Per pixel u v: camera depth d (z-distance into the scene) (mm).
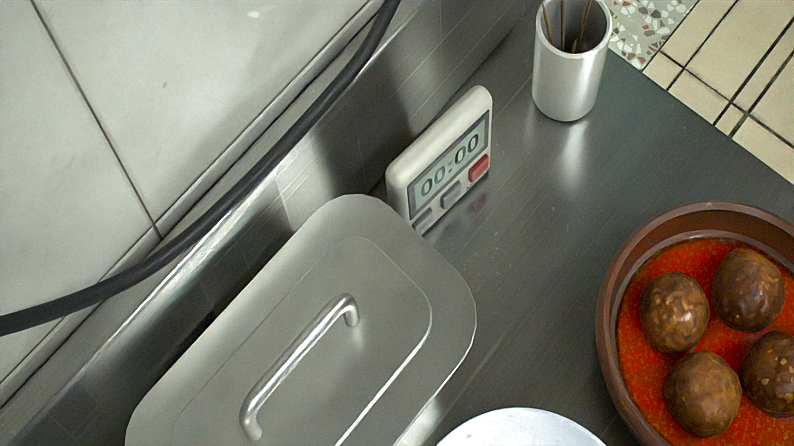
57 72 348
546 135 576
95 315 435
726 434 472
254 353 455
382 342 453
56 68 347
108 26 356
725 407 457
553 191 559
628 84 587
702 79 1600
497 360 517
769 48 1619
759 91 1582
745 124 1557
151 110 402
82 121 372
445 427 504
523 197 559
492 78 596
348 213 486
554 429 446
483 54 594
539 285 534
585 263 538
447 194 534
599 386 507
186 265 446
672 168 560
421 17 502
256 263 500
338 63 485
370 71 489
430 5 503
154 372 475
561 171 564
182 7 383
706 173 557
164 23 380
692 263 512
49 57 341
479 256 545
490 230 551
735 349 490
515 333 523
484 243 548
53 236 394
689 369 465
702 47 1628
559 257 541
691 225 516
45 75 344
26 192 368
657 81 1605
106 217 416
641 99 582
